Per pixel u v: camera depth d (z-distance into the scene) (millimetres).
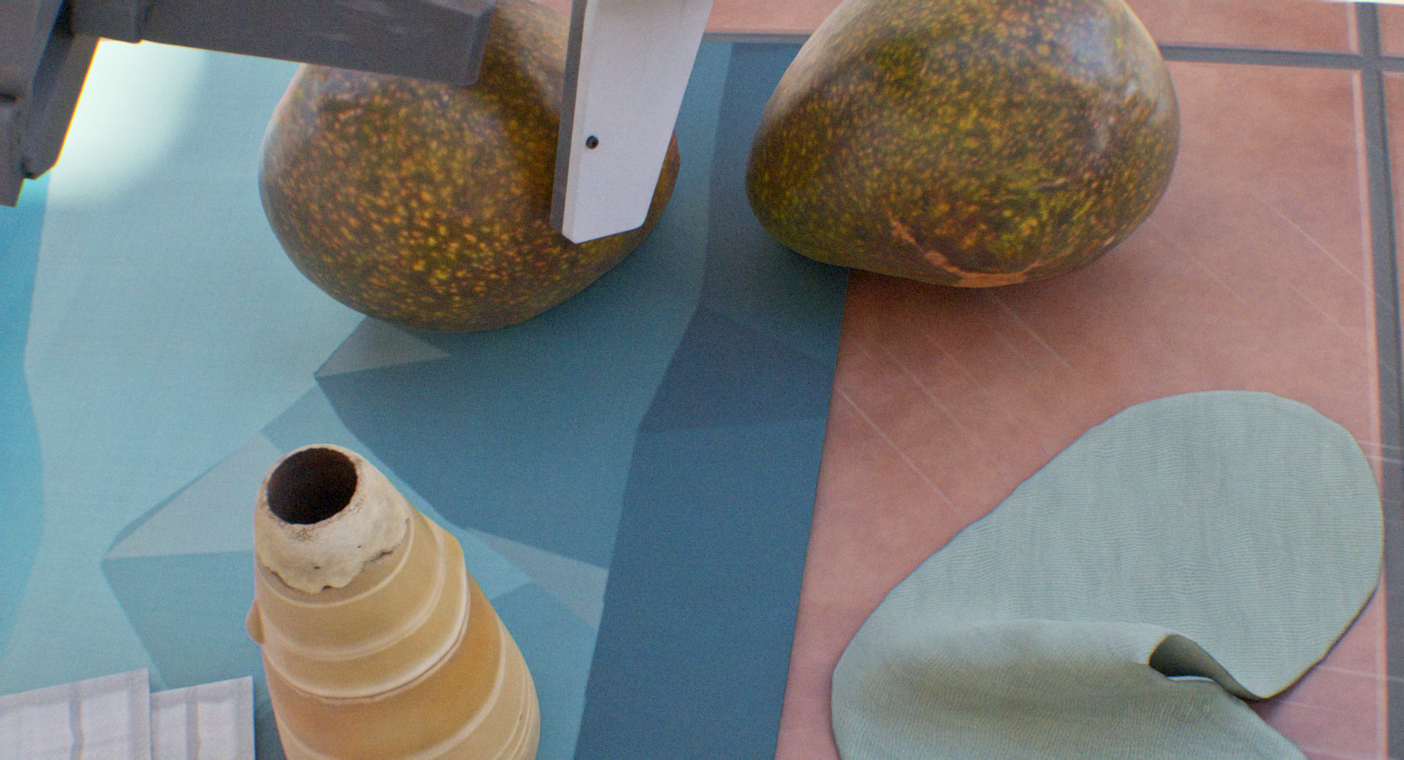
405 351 504
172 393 505
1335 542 439
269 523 370
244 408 499
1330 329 477
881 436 474
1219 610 434
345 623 377
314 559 369
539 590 458
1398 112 515
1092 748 417
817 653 442
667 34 439
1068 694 408
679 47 443
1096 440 464
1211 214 502
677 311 501
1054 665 399
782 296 500
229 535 477
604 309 504
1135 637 391
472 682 400
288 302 518
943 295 496
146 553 477
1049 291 493
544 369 495
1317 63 528
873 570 453
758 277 504
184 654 459
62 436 501
